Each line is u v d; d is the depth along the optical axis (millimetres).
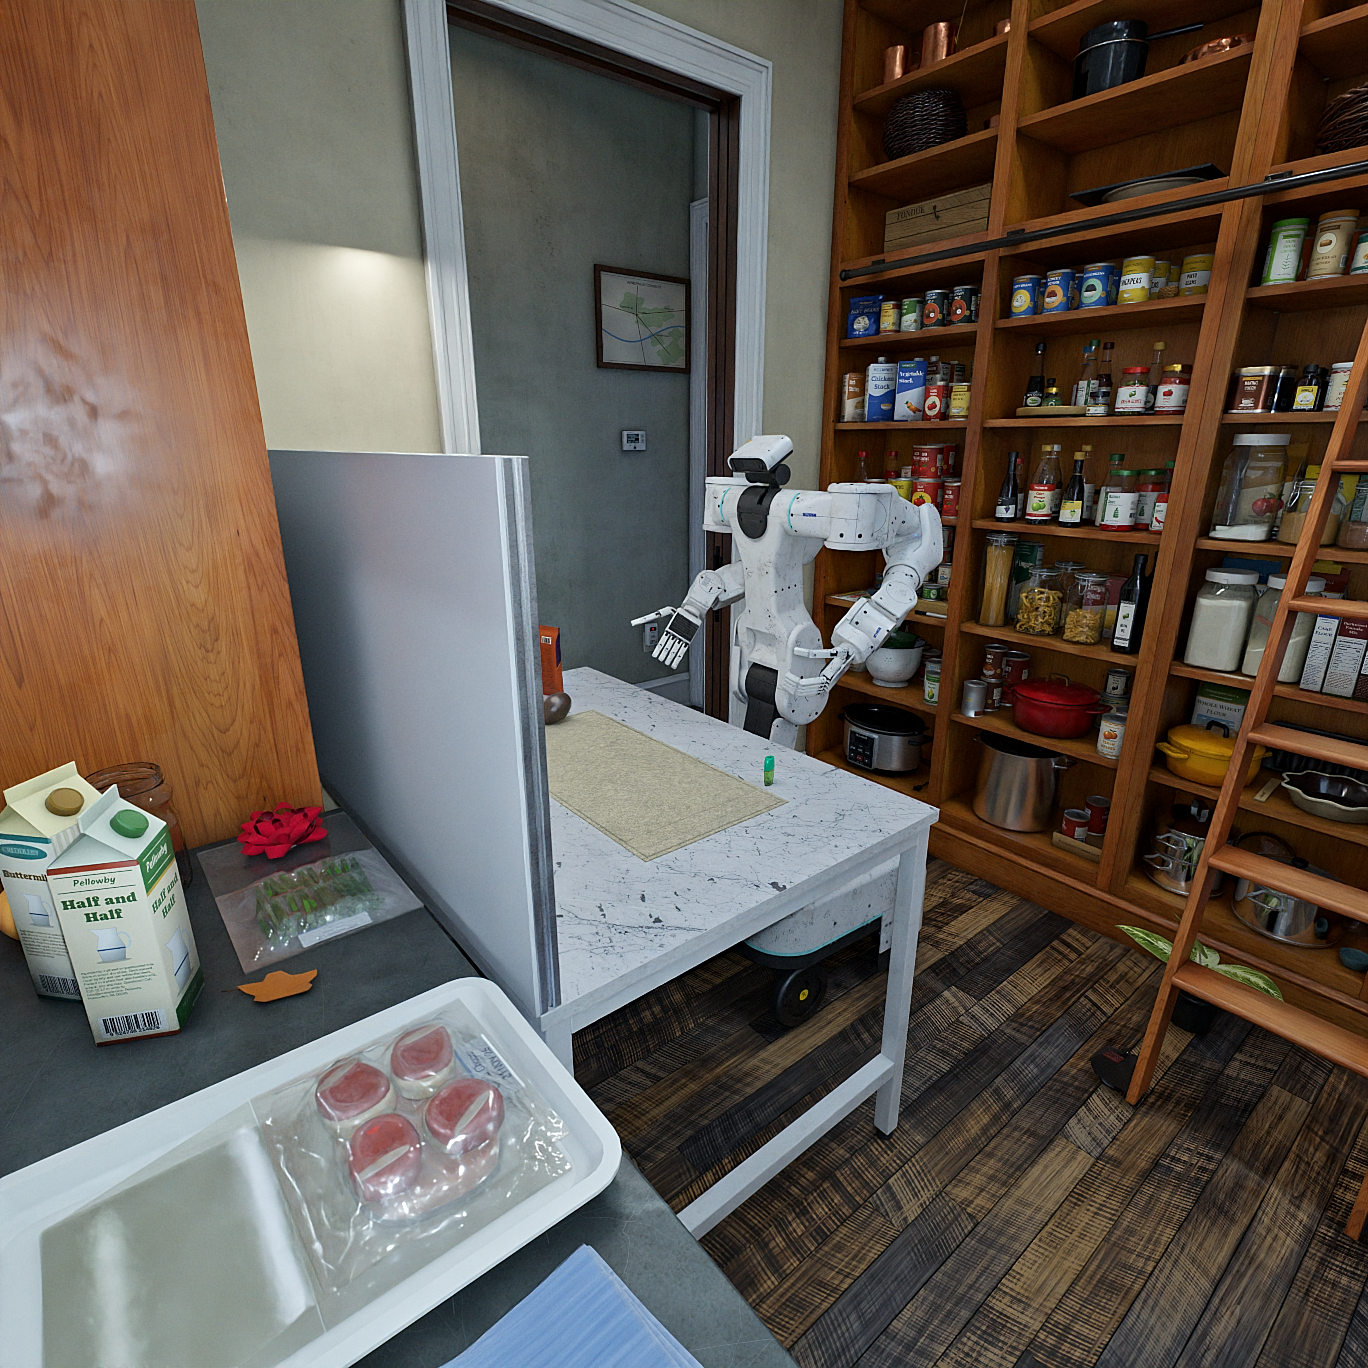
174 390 927
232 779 1072
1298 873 1544
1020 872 2521
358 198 1722
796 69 2385
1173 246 2151
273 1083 648
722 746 1722
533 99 3073
